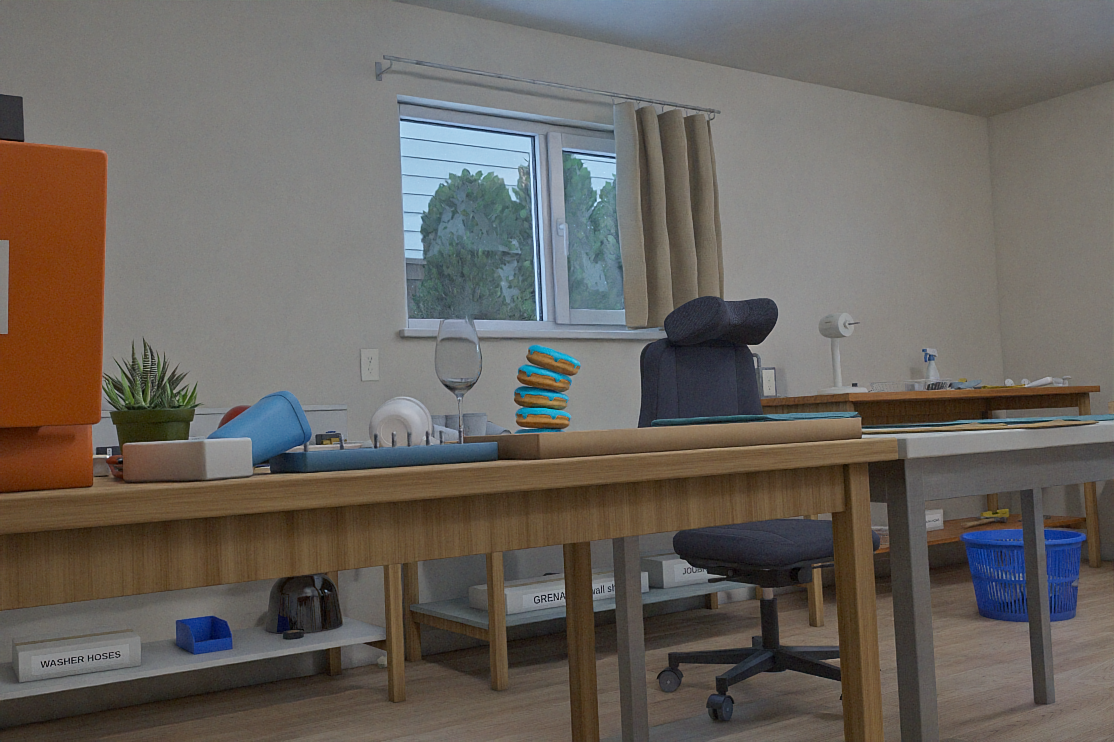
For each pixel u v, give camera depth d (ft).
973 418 18.838
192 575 3.385
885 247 18.061
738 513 4.664
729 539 9.664
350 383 12.644
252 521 3.500
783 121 16.912
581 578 6.889
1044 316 18.964
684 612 15.012
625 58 15.240
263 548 3.514
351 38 12.934
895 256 18.187
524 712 10.101
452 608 12.180
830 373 17.133
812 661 9.861
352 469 3.862
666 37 14.962
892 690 10.281
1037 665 9.601
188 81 11.827
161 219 11.574
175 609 11.396
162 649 10.528
